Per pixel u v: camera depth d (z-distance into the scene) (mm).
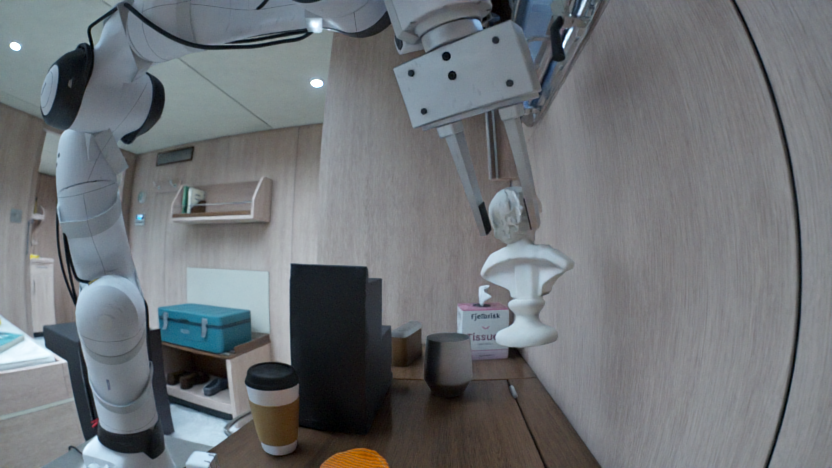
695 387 159
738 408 114
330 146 993
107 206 347
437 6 226
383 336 519
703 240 169
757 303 116
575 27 339
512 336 296
